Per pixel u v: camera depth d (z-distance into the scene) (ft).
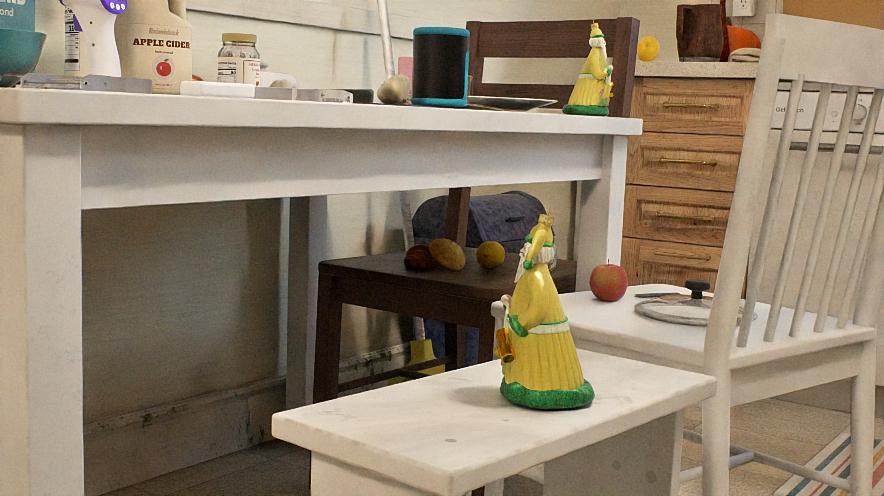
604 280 5.411
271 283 7.593
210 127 3.550
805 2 9.928
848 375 5.008
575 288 6.524
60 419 3.092
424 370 7.862
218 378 7.253
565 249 11.298
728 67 9.022
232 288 7.275
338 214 8.131
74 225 3.065
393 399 2.882
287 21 7.381
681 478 5.213
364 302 6.370
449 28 4.689
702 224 9.435
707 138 9.318
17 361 3.002
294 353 7.560
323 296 6.533
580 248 6.157
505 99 5.454
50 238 3.001
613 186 6.038
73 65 5.475
